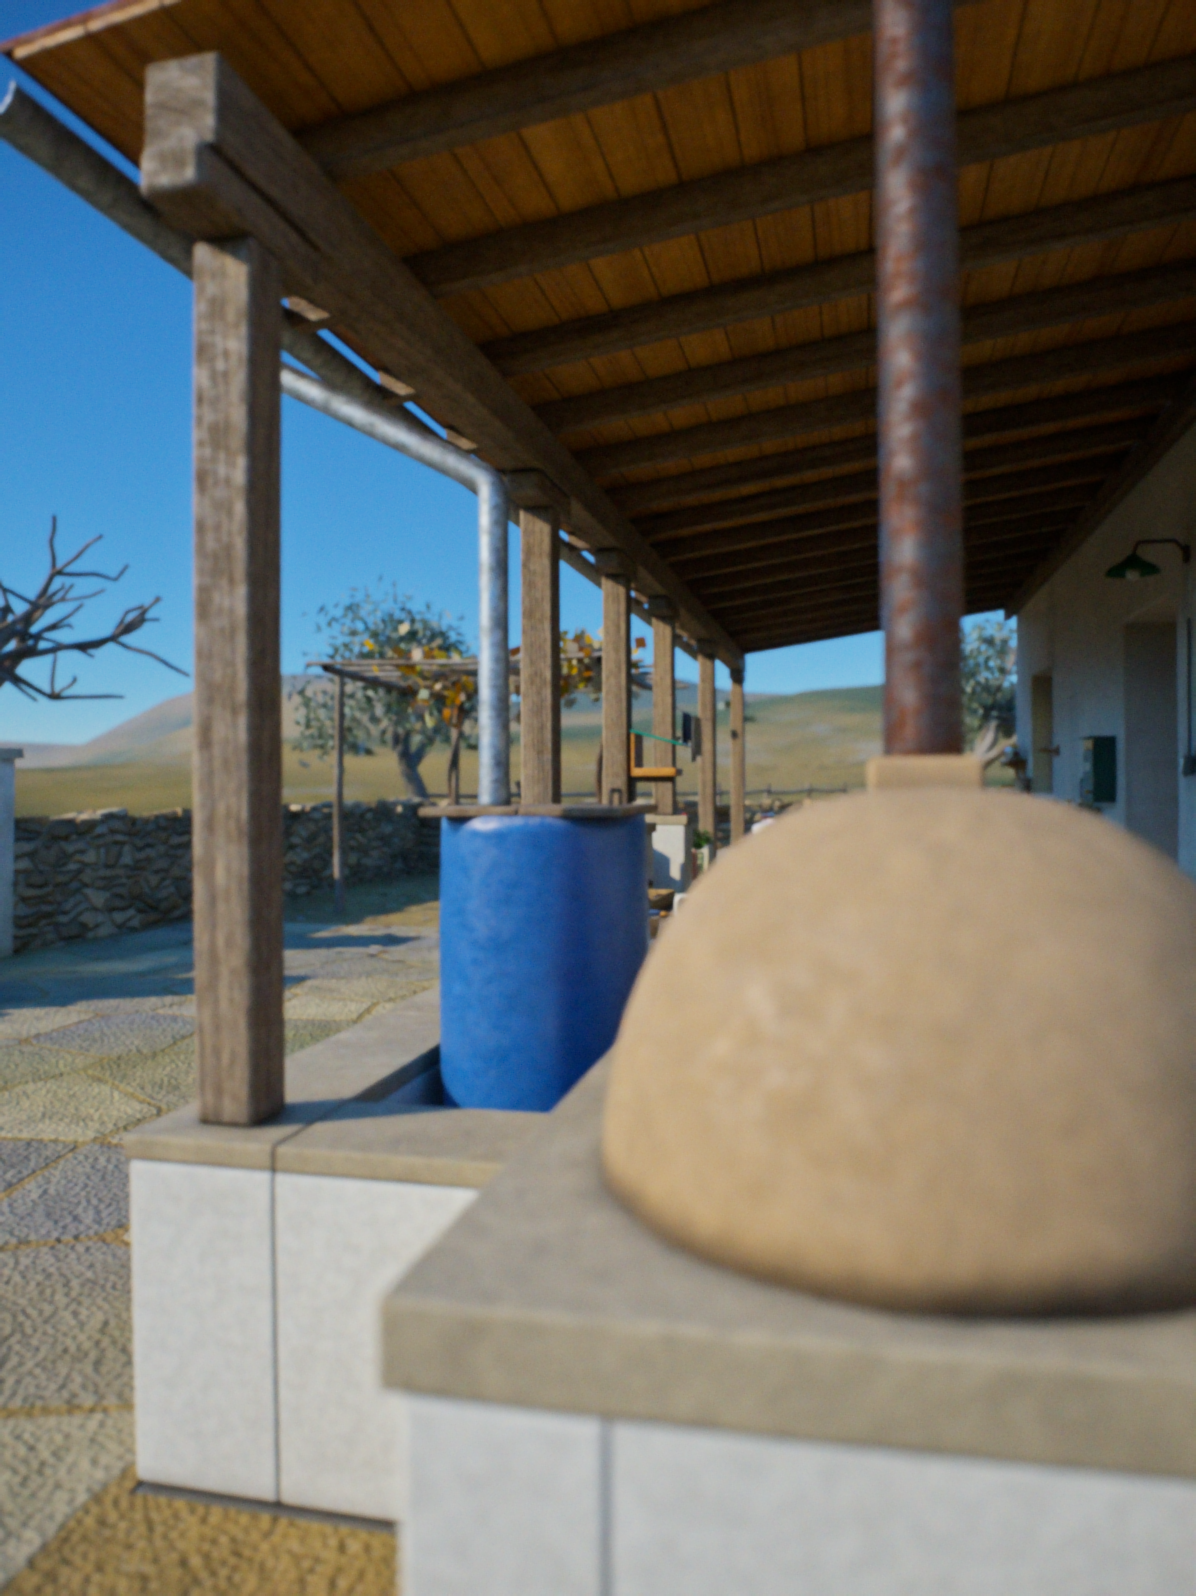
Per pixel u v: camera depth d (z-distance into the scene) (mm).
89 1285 2734
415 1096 2492
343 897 11005
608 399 3881
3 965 7742
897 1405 912
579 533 4784
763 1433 937
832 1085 1026
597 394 3890
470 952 2366
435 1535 1002
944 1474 904
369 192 2509
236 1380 1897
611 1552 966
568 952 2323
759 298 3192
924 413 1510
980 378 4160
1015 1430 892
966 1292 958
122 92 2061
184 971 7495
